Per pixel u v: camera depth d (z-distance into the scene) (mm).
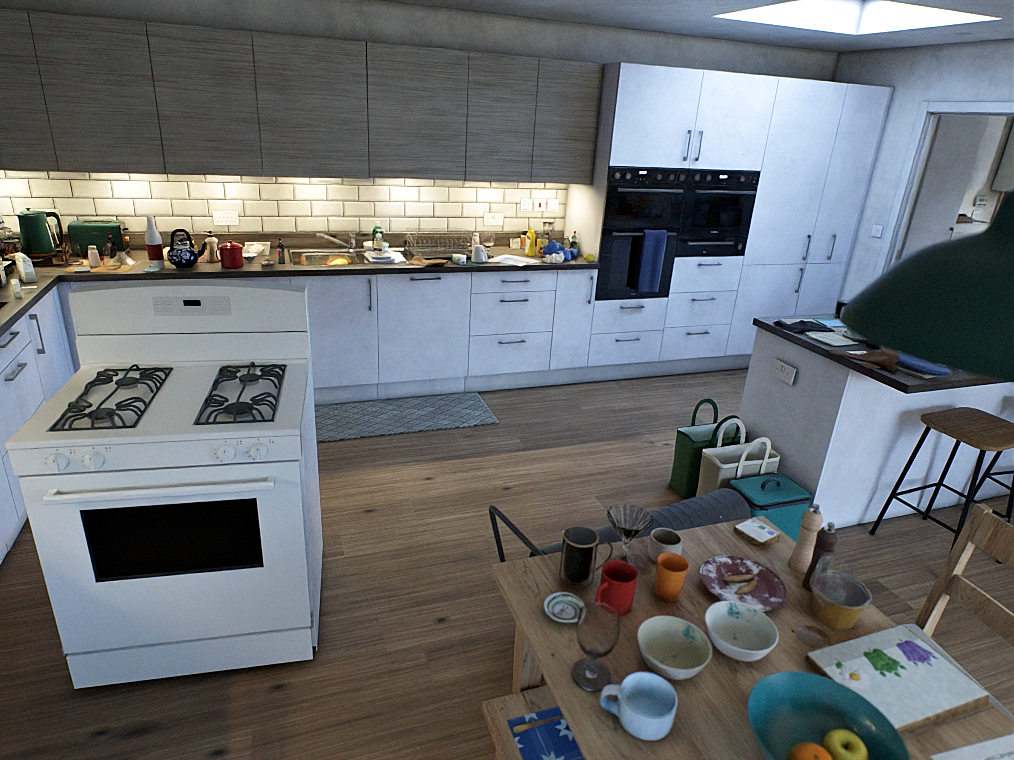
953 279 786
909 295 819
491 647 2380
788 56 4973
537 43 4324
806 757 1094
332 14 3872
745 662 1391
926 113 4465
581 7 3749
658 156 4268
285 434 1913
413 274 4016
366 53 3677
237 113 3563
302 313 2360
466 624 2480
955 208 5329
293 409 2038
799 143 4593
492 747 2005
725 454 3275
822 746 1143
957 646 2516
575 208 4681
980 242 812
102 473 1839
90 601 1981
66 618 1985
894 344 807
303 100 3646
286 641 2198
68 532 1881
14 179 3656
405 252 4395
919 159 4585
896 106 4680
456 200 4530
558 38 4357
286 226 4223
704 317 4890
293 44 3529
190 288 2243
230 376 2187
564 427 4107
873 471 3149
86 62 3262
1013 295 744
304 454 2052
